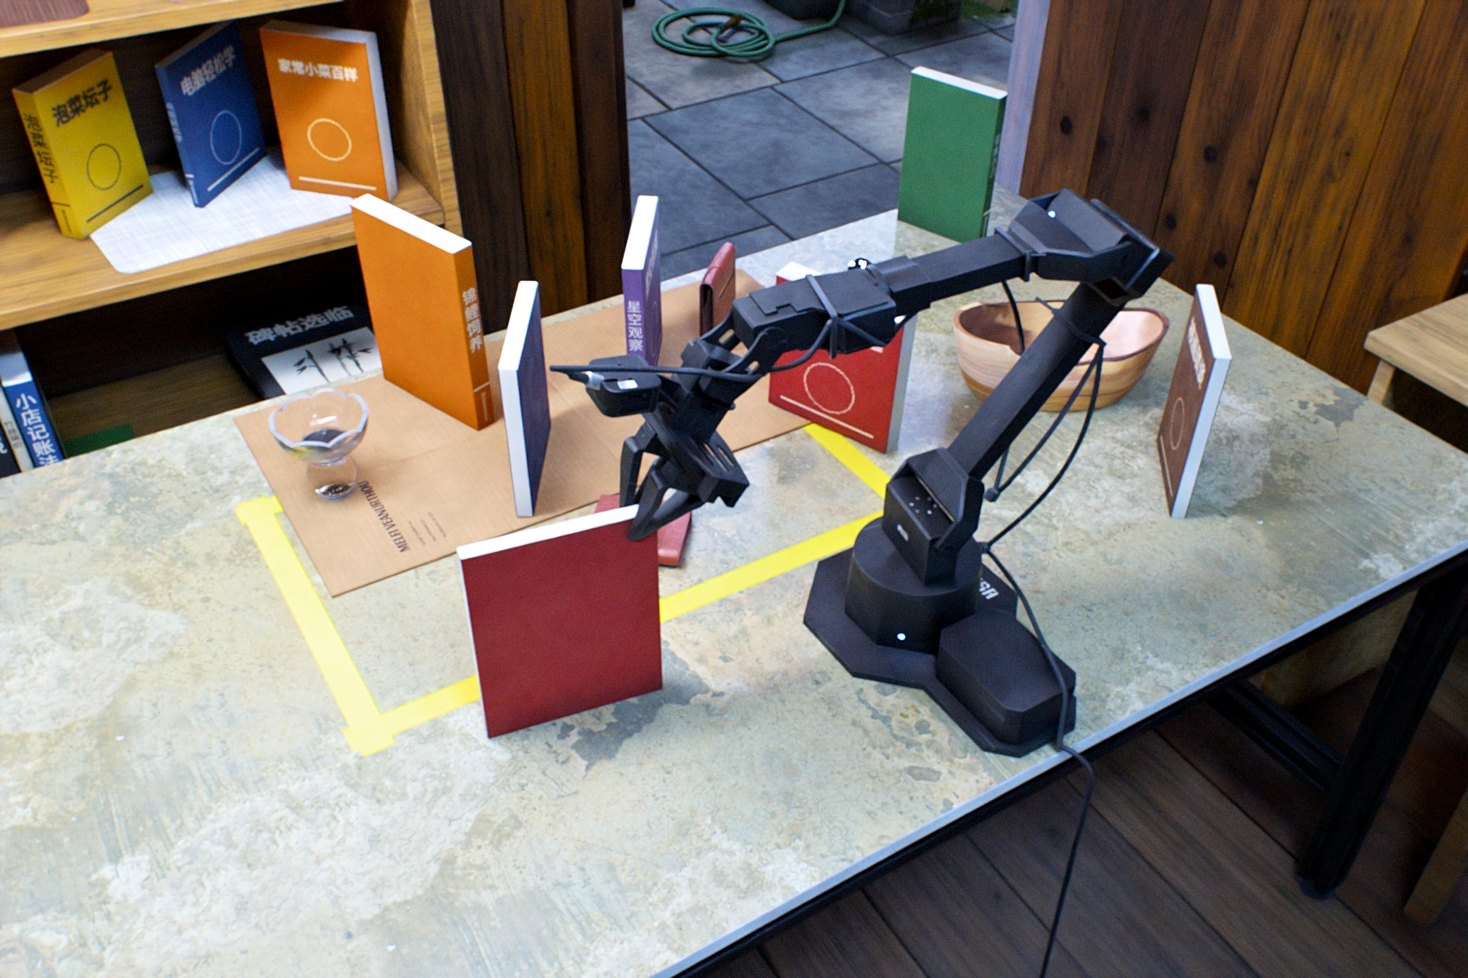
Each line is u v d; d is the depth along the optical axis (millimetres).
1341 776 1835
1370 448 1589
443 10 2061
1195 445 1427
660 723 1260
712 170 3740
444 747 1238
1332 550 1453
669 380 1073
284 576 1412
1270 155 2327
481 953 1080
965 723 1250
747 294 1844
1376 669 2314
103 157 1759
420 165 1866
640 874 1135
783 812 1183
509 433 1408
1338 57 2163
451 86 2131
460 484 1524
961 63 4304
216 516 1486
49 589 1398
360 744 1241
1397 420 1631
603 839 1161
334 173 1835
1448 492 1528
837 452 1579
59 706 1277
